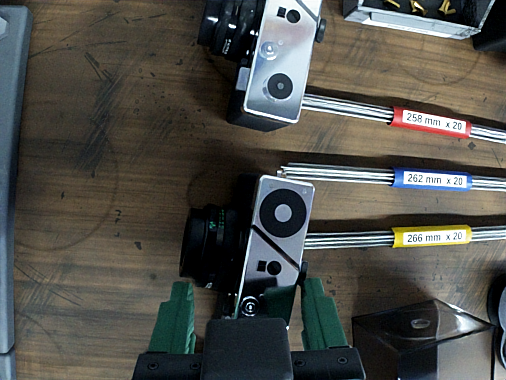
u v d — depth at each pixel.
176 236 0.325
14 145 0.289
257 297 0.264
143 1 0.315
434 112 0.360
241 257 0.271
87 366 0.315
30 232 0.305
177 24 0.320
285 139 0.338
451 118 0.350
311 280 0.271
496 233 0.363
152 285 0.323
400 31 0.353
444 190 0.364
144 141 0.319
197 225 0.275
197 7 0.322
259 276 0.264
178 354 0.197
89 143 0.311
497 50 0.365
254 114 0.262
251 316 0.264
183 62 0.322
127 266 0.319
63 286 0.311
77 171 0.310
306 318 0.240
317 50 0.340
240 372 0.155
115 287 0.318
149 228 0.321
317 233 0.335
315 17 0.266
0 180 0.280
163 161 0.322
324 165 0.334
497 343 0.377
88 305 0.314
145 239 0.321
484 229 0.367
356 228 0.350
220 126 0.328
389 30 0.351
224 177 0.330
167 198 0.323
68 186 0.310
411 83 0.356
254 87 0.260
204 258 0.268
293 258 0.268
